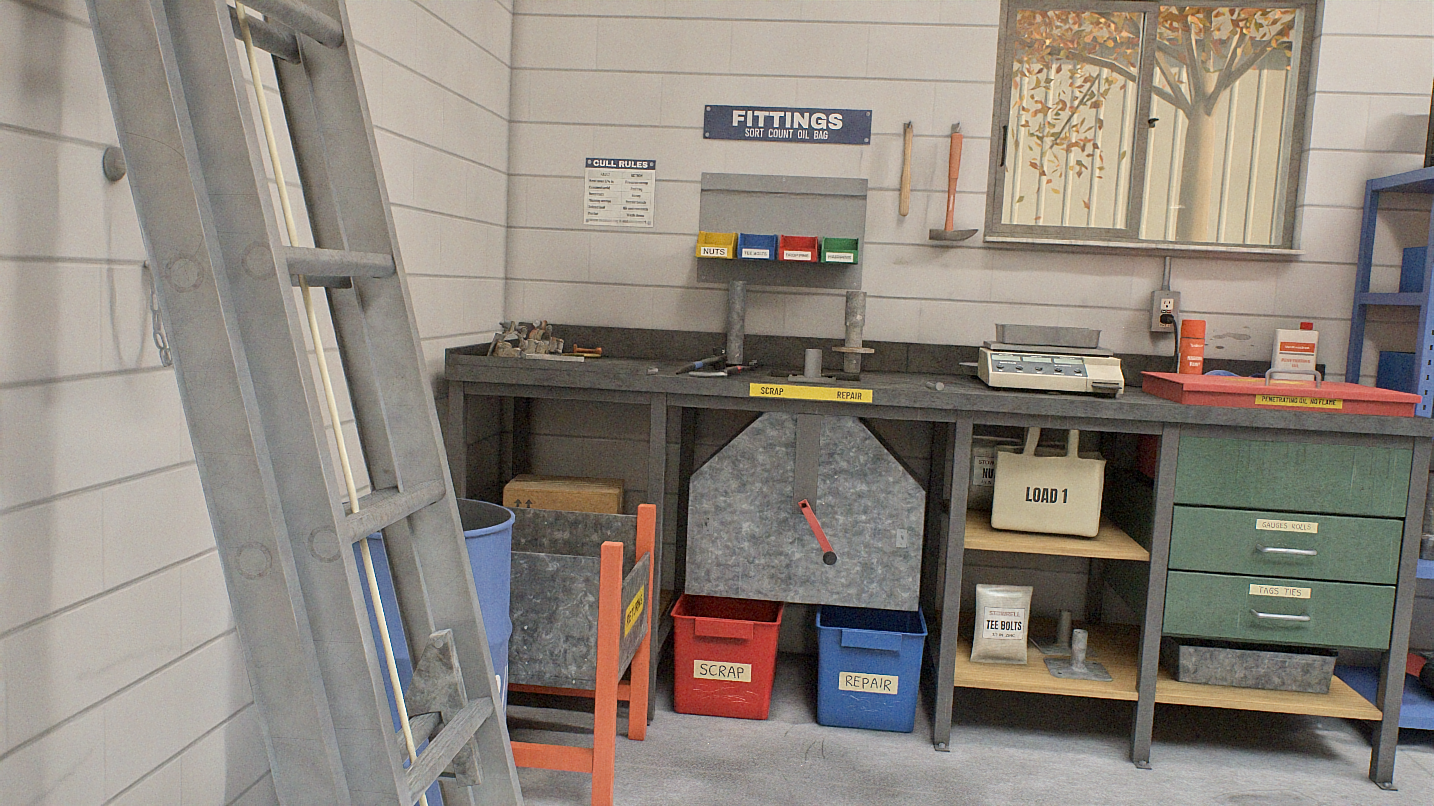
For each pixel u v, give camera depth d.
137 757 1.823
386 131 2.656
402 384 1.578
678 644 3.092
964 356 3.526
